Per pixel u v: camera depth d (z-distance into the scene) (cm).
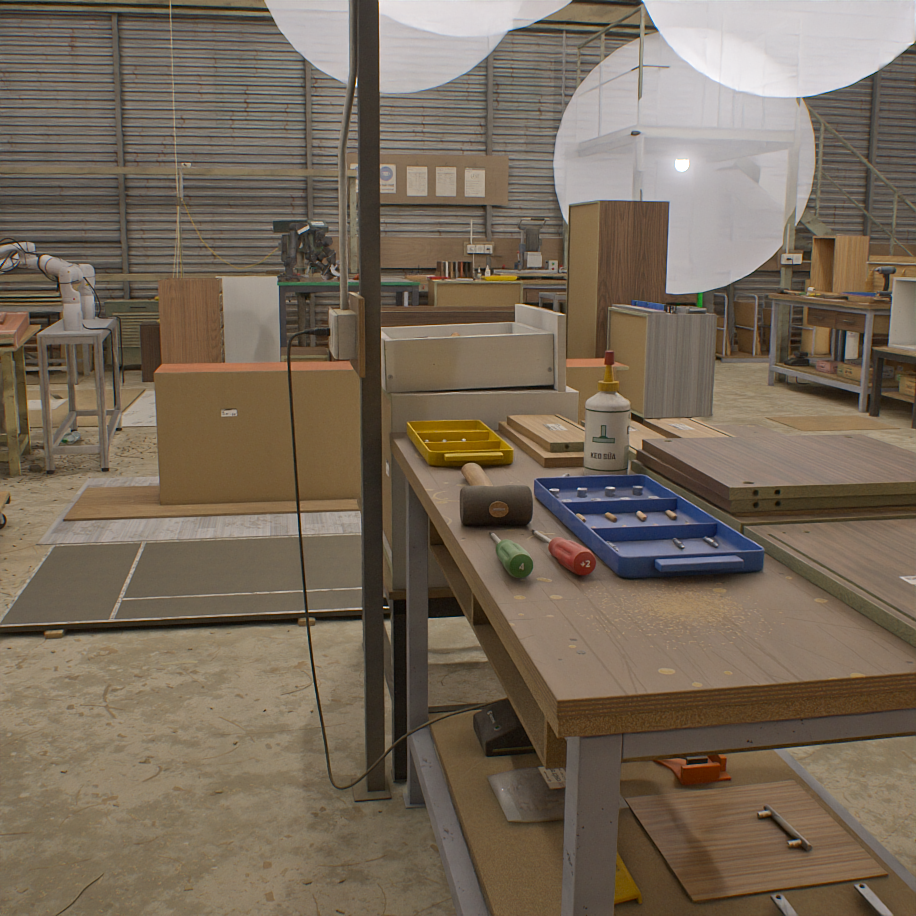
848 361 858.3
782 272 923.6
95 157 1015.5
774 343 907.0
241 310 925.5
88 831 210.7
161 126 1019.9
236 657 302.6
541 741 126.6
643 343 669.1
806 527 135.3
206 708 268.8
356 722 261.9
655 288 750.5
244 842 207.9
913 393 723.5
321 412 477.9
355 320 199.8
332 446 481.3
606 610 109.2
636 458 175.2
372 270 205.0
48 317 944.5
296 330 1085.3
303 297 972.1
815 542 128.4
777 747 126.5
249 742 250.6
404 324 746.9
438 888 193.6
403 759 232.0
